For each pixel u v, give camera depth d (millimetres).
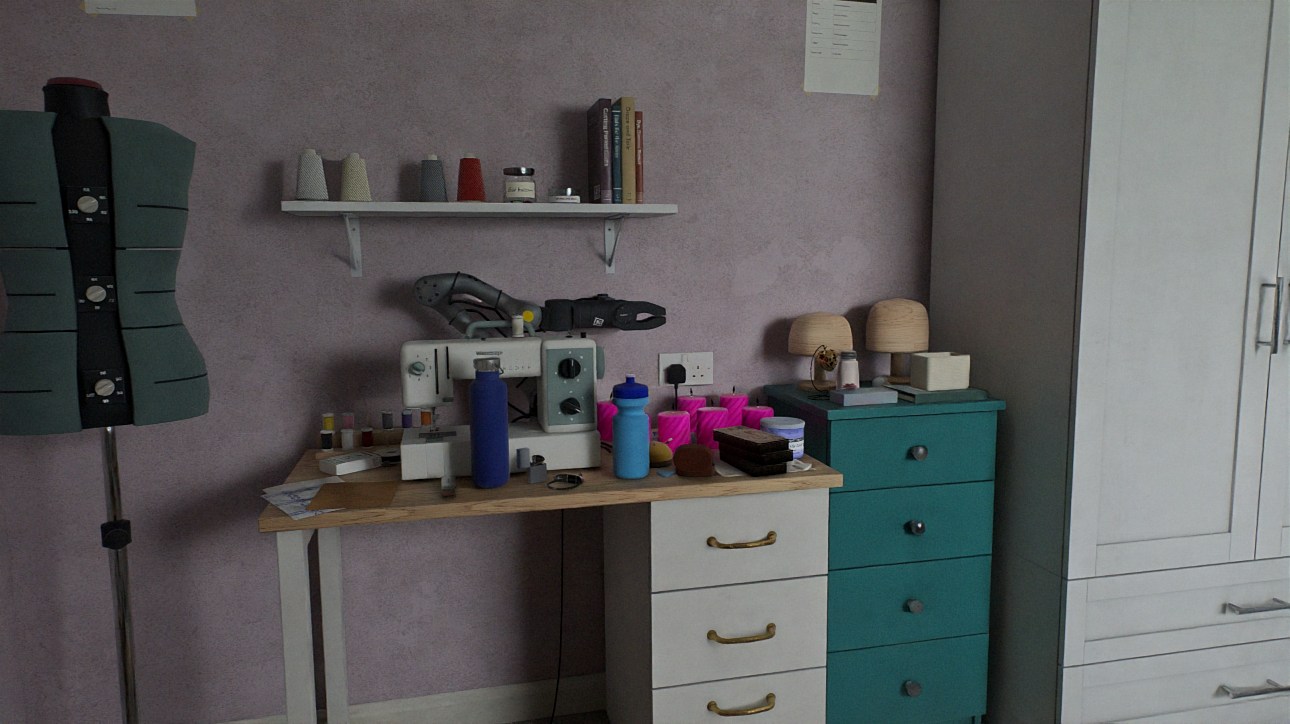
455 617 2140
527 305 1914
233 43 1873
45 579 1908
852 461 1913
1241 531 1956
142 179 1480
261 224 1928
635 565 1806
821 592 1764
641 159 1942
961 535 2005
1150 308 1836
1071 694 1895
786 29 2168
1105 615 1902
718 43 2130
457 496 1579
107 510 1593
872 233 2291
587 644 2232
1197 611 1963
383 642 2104
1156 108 1780
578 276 2114
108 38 1816
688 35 2110
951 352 2078
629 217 2127
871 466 1926
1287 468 1976
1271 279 1893
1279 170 1863
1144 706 1958
